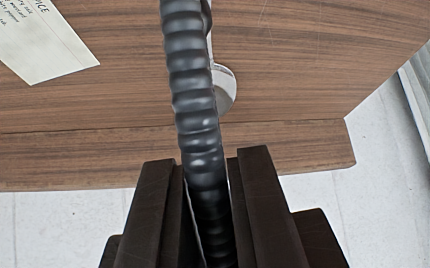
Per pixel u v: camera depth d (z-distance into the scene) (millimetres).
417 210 471
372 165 482
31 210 351
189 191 52
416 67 551
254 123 436
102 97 325
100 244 357
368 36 290
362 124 508
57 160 359
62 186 351
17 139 356
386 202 463
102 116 362
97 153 374
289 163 425
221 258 56
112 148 381
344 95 403
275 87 361
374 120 517
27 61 245
